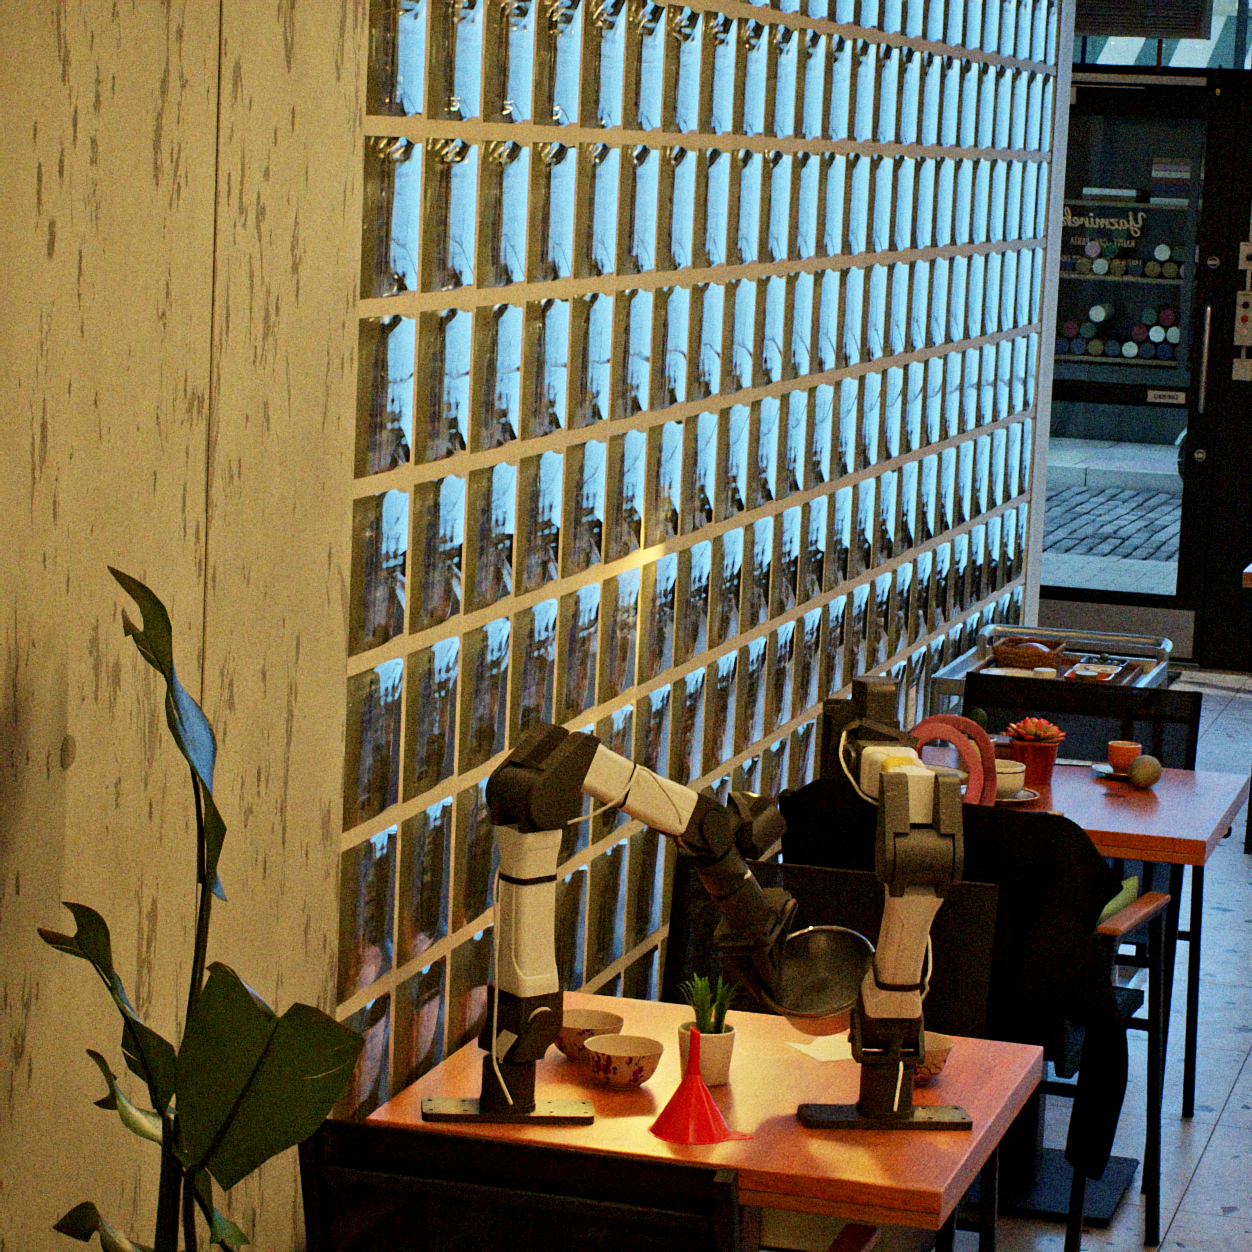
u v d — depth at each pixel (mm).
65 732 3166
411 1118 4015
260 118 3490
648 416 4982
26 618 3069
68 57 3057
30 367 3035
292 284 3610
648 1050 4220
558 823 3975
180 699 2998
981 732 5876
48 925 3166
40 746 3118
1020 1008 5469
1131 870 6831
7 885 3076
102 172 3144
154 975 3411
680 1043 4216
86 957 2885
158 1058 2821
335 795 3860
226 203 3425
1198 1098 7045
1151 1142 6011
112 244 3177
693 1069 3991
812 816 5543
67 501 3130
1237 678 12839
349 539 3835
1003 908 5407
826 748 4335
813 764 6222
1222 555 12991
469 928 4377
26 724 3087
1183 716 6847
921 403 6901
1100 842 5926
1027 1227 6146
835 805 5530
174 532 3368
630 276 4833
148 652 3128
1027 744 6306
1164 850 5896
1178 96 12831
